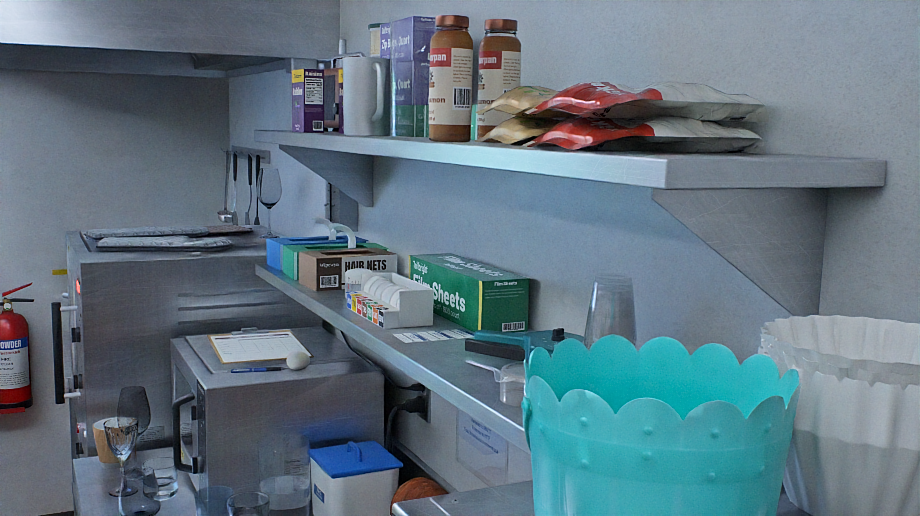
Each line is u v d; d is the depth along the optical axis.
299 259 2.151
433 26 1.810
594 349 0.742
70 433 3.990
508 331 1.699
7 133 3.720
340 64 2.566
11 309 3.721
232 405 2.088
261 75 3.529
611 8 1.468
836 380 0.661
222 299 2.647
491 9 1.832
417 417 2.273
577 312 1.598
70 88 3.795
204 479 2.120
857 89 1.049
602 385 0.746
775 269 1.072
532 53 1.696
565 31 1.592
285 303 2.725
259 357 2.313
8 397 3.705
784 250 1.074
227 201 4.136
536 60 1.684
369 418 2.239
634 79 1.422
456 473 2.080
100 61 3.815
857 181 1.000
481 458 1.957
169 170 4.009
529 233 1.735
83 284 2.480
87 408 2.531
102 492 2.257
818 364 0.670
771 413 0.586
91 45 2.393
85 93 3.822
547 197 1.671
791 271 1.084
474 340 1.503
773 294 1.077
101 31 2.399
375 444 2.194
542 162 1.096
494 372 1.390
